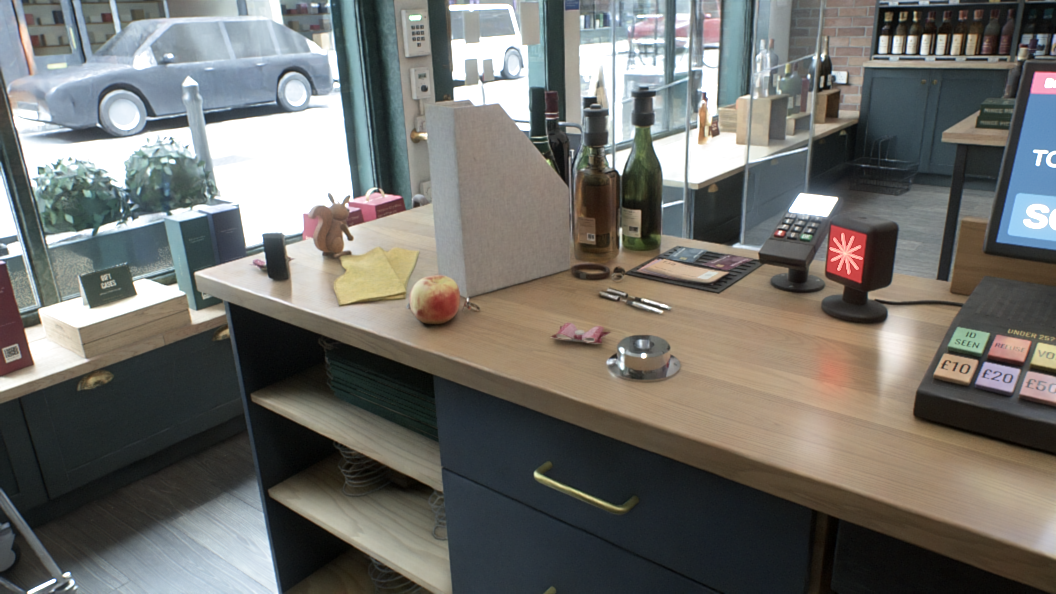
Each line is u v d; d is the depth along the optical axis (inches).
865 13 242.38
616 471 39.96
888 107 230.94
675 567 39.37
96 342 90.02
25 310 100.00
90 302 93.72
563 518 43.58
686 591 39.39
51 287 101.08
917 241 180.90
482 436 45.90
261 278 58.80
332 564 75.76
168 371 98.02
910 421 35.76
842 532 33.02
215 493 95.96
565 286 54.57
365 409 61.79
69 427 89.87
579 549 43.51
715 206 173.80
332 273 59.27
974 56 216.93
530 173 53.29
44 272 100.08
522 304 51.61
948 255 127.62
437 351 45.06
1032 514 29.15
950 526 28.93
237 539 87.35
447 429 47.83
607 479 40.53
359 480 69.40
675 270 55.77
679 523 38.33
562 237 56.55
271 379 66.70
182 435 100.91
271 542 70.33
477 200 51.25
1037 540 27.78
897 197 219.94
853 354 42.59
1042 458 32.57
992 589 29.71
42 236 99.20
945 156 225.31
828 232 47.45
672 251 60.81
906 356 42.11
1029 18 208.13
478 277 52.94
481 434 45.91
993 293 42.24
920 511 29.60
